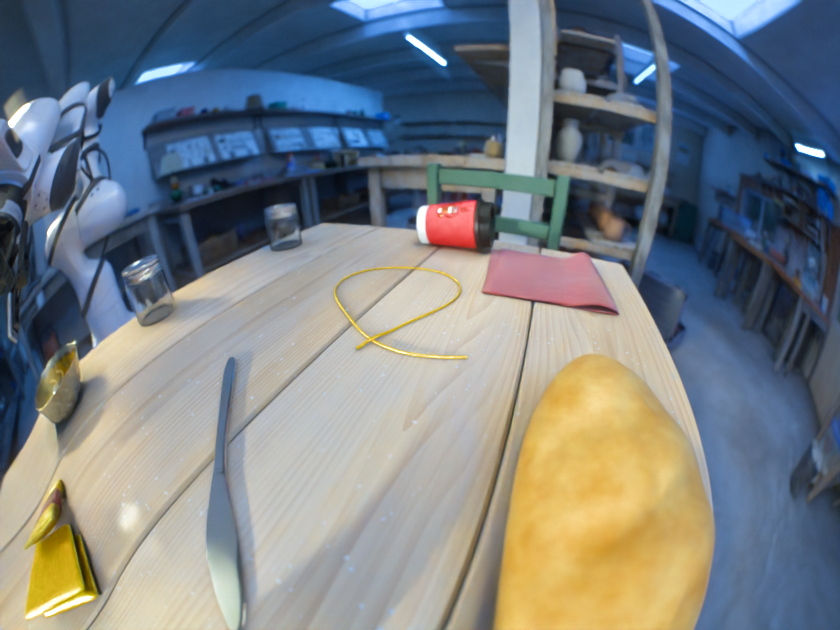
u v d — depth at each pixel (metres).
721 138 2.481
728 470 0.679
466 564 0.110
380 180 1.306
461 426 0.182
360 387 0.212
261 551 0.105
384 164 1.207
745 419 0.864
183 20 0.558
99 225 0.281
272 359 0.236
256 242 2.170
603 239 1.113
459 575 0.104
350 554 0.112
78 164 0.118
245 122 2.068
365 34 2.109
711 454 0.781
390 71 4.008
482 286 0.360
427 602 0.093
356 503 0.136
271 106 2.179
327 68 3.366
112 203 0.294
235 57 2.073
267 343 0.255
